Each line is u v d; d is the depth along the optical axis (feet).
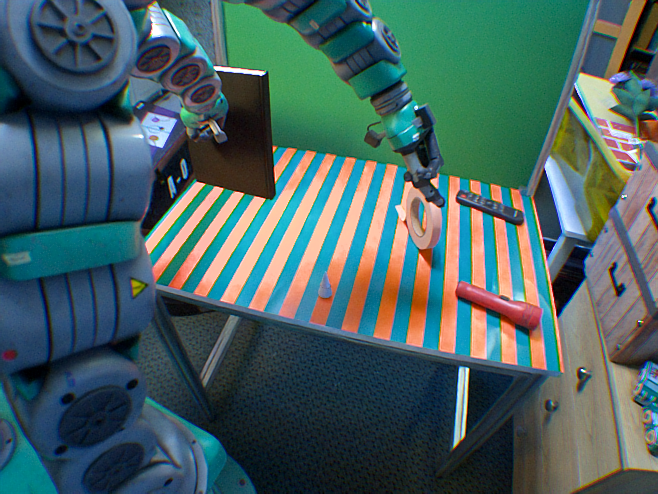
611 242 2.734
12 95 0.528
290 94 3.200
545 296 2.418
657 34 6.152
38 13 0.514
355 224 2.847
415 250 2.680
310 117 3.310
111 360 0.774
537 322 2.122
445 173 3.366
